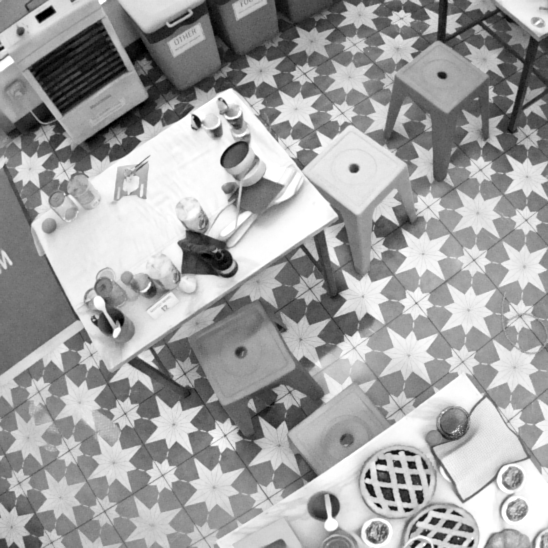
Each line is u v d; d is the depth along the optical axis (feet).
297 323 8.427
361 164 7.471
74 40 8.096
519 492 5.040
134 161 6.779
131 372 8.497
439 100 7.647
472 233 8.525
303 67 9.904
